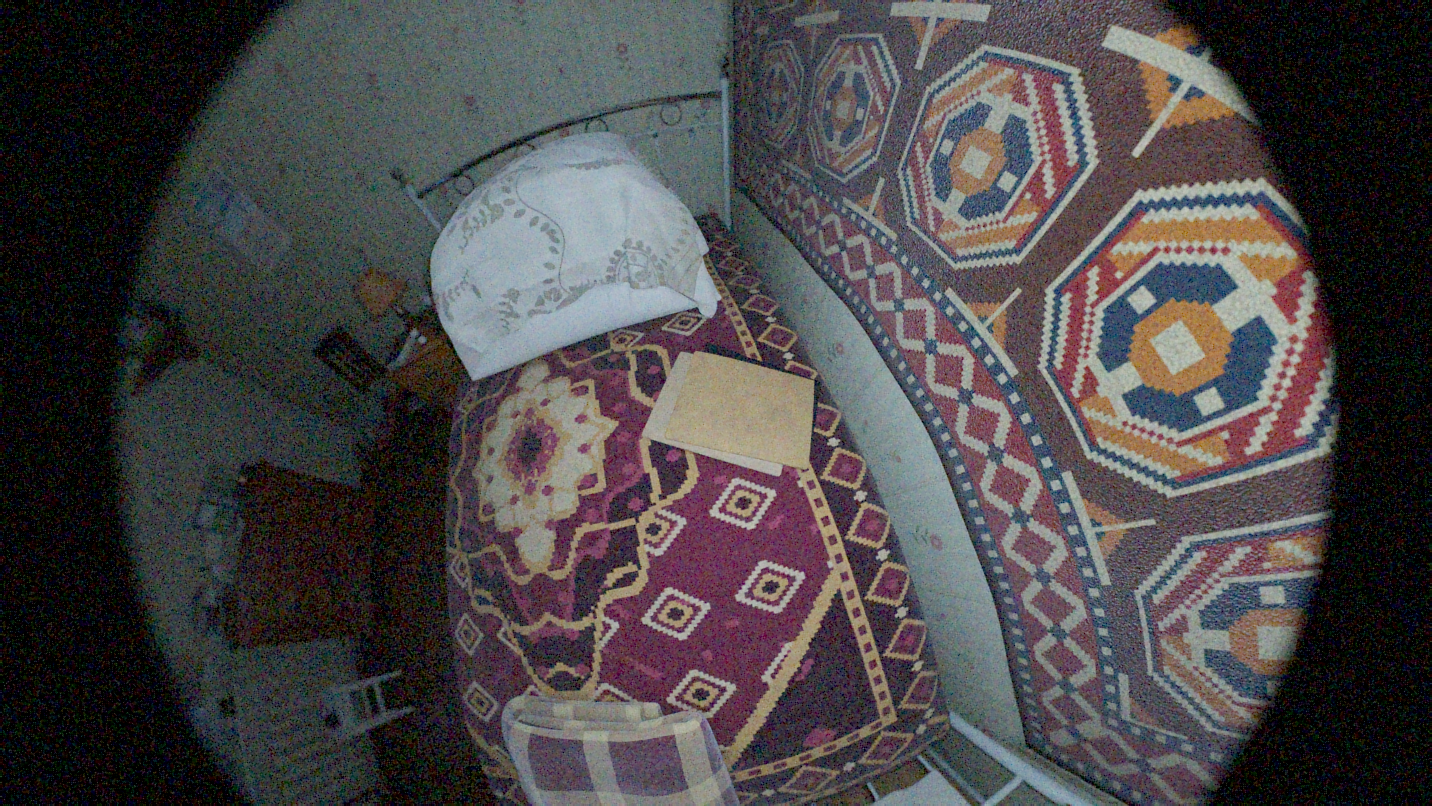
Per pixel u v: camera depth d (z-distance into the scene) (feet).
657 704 0.959
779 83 1.131
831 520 1.372
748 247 3.272
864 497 1.423
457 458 1.680
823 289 2.017
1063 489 0.574
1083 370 0.461
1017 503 0.788
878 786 1.254
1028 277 0.553
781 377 1.808
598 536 1.381
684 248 1.477
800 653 1.099
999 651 0.867
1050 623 0.579
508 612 1.169
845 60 0.662
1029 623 0.687
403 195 1.390
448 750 1.645
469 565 1.302
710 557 1.330
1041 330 0.577
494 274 1.192
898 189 0.924
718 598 1.241
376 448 2.518
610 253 1.410
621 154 1.078
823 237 1.642
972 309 0.834
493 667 1.012
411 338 2.189
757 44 1.034
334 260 1.297
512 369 1.892
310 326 1.549
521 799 0.624
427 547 3.211
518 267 1.249
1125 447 0.345
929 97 0.507
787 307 2.813
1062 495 0.578
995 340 0.779
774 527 1.380
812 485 1.465
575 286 1.540
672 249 1.430
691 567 1.314
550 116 1.562
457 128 1.197
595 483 1.511
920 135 0.656
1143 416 0.284
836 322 2.013
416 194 1.366
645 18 0.966
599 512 1.441
